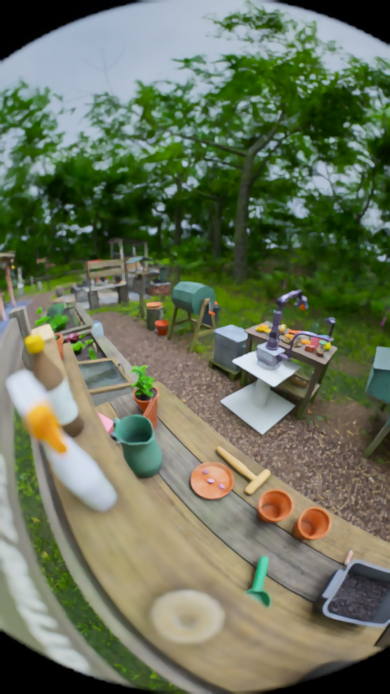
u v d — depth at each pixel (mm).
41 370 251
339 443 1566
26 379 135
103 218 24176
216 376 2612
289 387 1978
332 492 1123
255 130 8404
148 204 18456
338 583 163
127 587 105
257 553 348
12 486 127
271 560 321
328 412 1974
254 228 22578
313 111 3154
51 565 459
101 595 93
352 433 1652
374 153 4460
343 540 323
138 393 806
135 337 3612
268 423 1863
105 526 182
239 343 2350
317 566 269
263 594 216
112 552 148
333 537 344
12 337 370
